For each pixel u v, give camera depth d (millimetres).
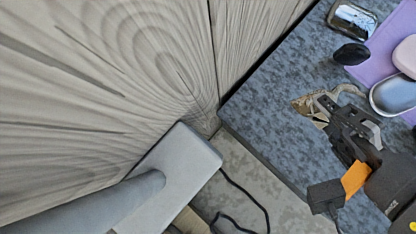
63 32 107
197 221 1155
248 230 1424
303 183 632
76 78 136
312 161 641
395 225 372
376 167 419
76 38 115
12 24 88
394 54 651
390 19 703
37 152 157
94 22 117
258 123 652
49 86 124
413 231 356
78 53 123
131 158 354
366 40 682
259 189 1469
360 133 409
